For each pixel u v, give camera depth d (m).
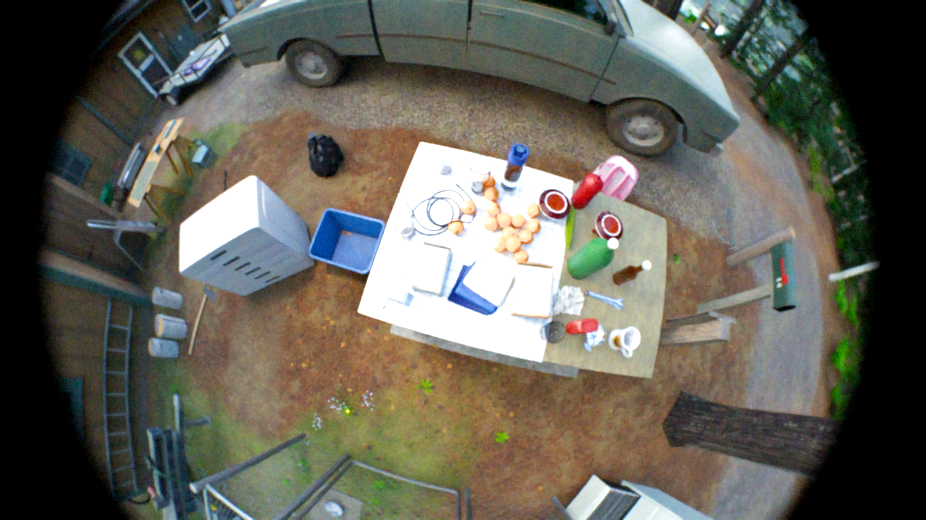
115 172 2.519
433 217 1.185
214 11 3.372
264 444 1.740
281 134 2.569
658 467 1.692
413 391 1.951
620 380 1.964
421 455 1.811
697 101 1.500
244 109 2.738
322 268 2.183
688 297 2.146
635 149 2.441
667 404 1.878
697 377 1.929
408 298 1.097
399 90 2.704
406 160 2.450
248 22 1.590
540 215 1.196
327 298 2.120
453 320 1.078
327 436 1.819
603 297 1.089
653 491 1.483
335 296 2.126
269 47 2.015
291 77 2.859
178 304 1.990
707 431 1.270
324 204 2.333
